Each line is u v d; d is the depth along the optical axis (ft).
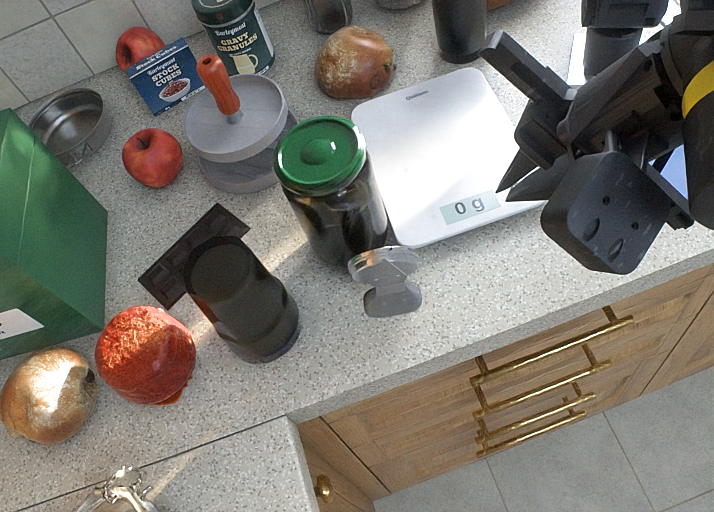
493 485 4.427
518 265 1.971
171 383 1.900
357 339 1.952
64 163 2.606
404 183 2.149
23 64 2.743
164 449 1.892
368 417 2.553
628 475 4.272
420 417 2.788
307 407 1.888
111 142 2.652
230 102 2.171
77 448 1.950
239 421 1.891
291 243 2.189
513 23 2.531
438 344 1.890
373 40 2.389
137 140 2.353
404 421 2.762
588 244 0.888
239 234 2.239
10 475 1.947
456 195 2.081
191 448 1.878
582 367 3.028
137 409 1.979
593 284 1.887
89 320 2.078
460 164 2.143
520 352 2.476
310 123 1.783
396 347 1.913
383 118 2.322
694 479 4.165
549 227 0.931
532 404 3.252
